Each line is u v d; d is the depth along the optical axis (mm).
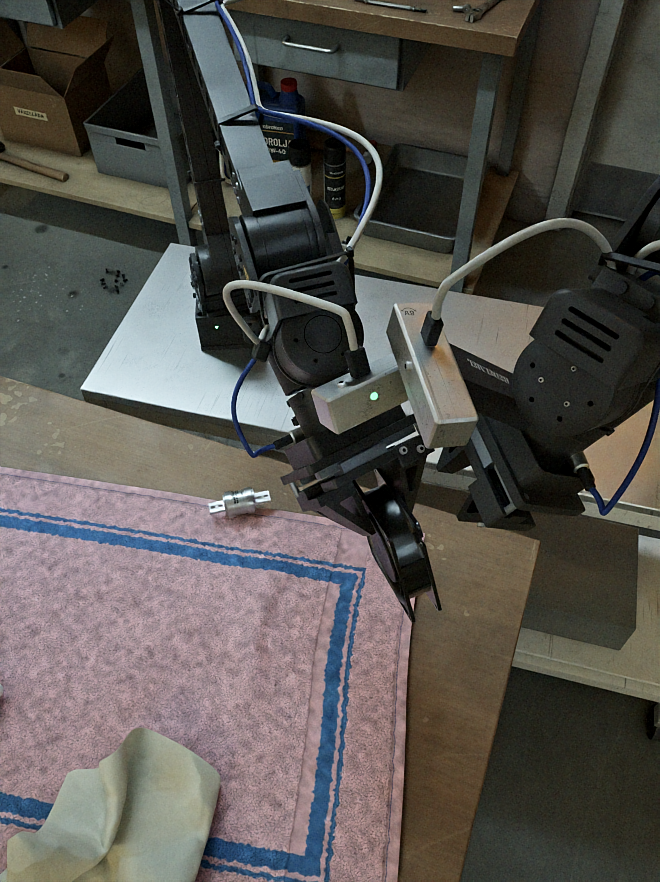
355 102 2487
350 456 566
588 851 1442
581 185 2543
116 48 2654
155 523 832
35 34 2516
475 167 1802
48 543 817
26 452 896
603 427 475
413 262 2170
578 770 1530
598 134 2394
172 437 908
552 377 411
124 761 635
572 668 1445
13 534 824
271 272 540
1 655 742
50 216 2632
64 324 2310
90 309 2349
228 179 965
